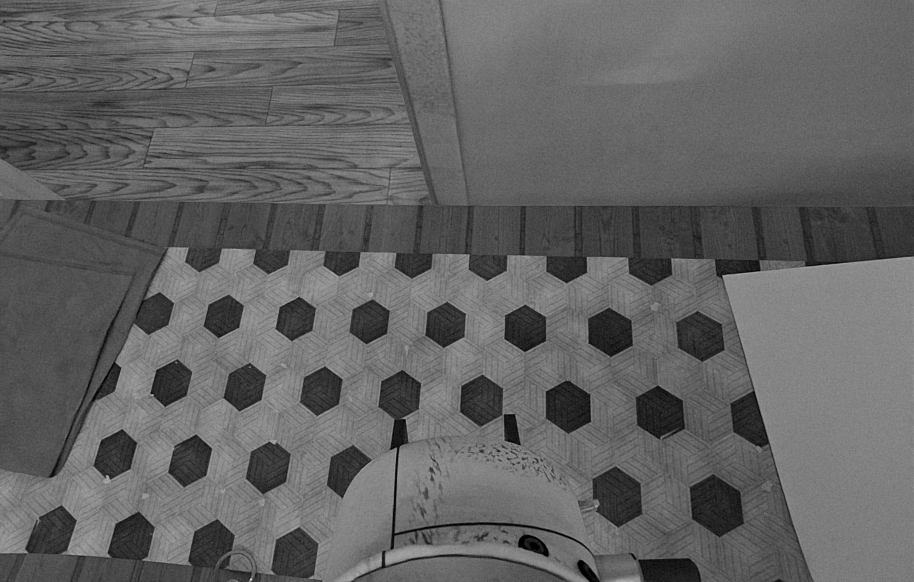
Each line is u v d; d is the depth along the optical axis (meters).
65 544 0.455
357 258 0.515
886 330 0.431
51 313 0.530
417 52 0.592
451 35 0.585
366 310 0.494
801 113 0.664
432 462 0.159
